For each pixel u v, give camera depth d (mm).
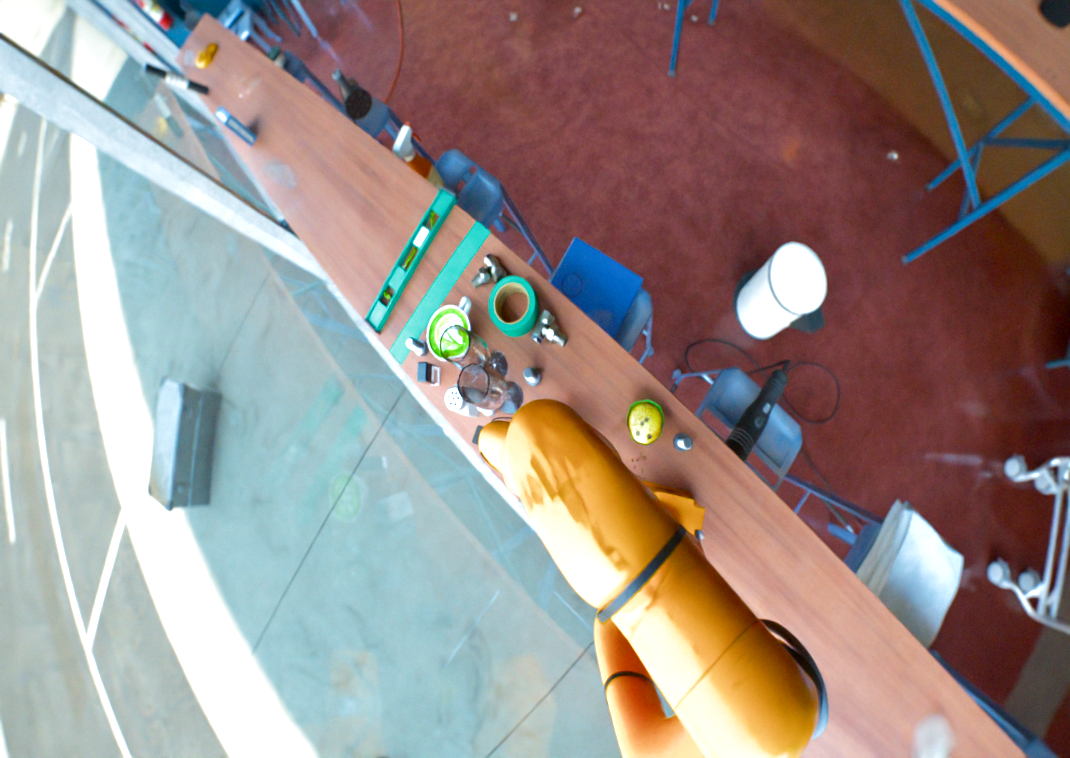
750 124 1812
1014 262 1344
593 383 721
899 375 1464
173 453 1899
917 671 485
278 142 1040
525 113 2093
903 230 1546
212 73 1290
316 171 967
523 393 744
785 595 585
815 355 1581
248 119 1118
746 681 159
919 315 1472
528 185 2009
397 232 864
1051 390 1195
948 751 428
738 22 1925
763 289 1368
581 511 227
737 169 1792
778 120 1782
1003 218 1388
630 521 213
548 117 2058
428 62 2338
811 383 1568
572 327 745
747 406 938
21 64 289
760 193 1748
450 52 2312
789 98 1787
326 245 909
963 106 1524
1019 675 1016
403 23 2487
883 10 1730
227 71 1248
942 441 1357
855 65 1725
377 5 2619
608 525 214
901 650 504
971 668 1114
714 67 1907
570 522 228
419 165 1059
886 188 1596
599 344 729
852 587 555
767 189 1743
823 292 1226
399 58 2413
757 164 1773
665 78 1955
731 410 946
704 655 178
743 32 1907
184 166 649
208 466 2184
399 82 2363
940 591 638
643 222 1851
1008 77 1453
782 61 1828
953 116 893
